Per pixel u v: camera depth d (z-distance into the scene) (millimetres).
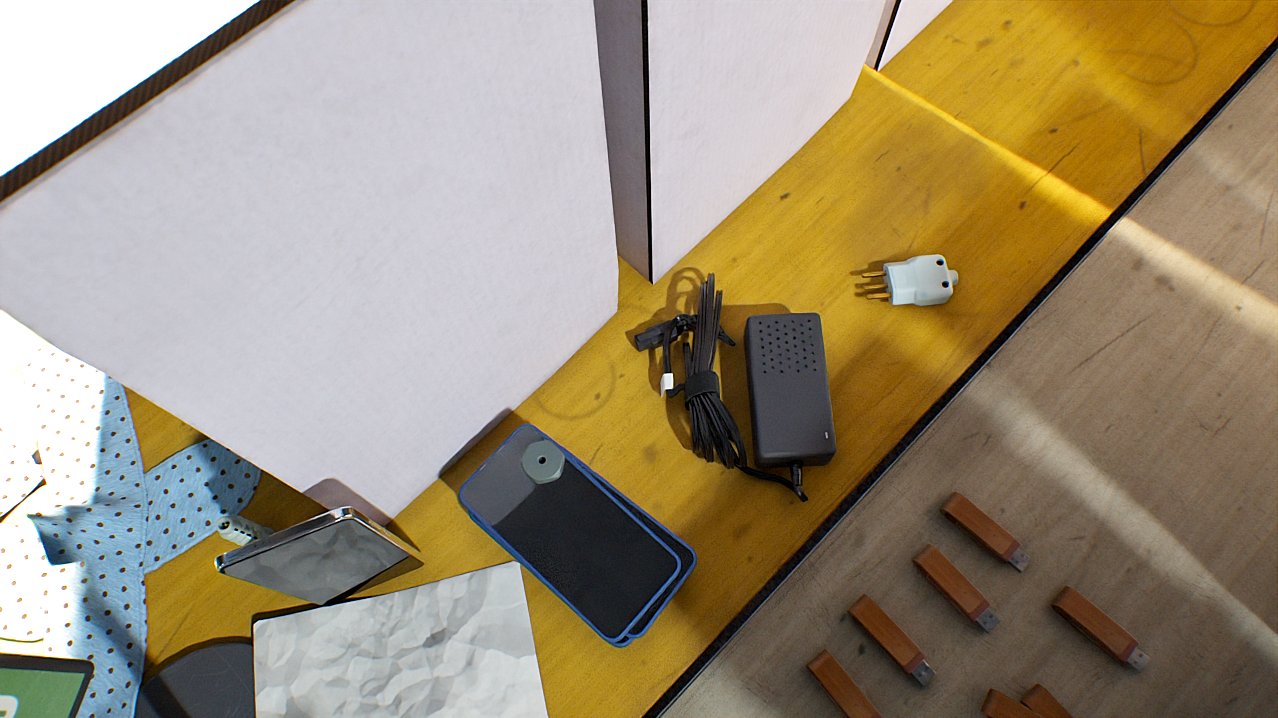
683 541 587
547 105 413
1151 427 641
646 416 654
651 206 585
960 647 588
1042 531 615
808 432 611
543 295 554
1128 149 728
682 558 584
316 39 287
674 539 588
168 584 617
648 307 686
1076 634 590
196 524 630
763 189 723
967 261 694
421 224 403
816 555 613
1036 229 703
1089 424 643
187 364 353
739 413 653
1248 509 617
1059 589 601
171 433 658
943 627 593
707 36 481
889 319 677
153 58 256
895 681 582
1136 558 607
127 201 277
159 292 314
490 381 586
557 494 589
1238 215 702
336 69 302
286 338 388
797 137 710
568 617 602
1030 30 775
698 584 608
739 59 528
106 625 606
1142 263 689
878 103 751
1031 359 662
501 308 522
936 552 600
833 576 608
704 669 588
